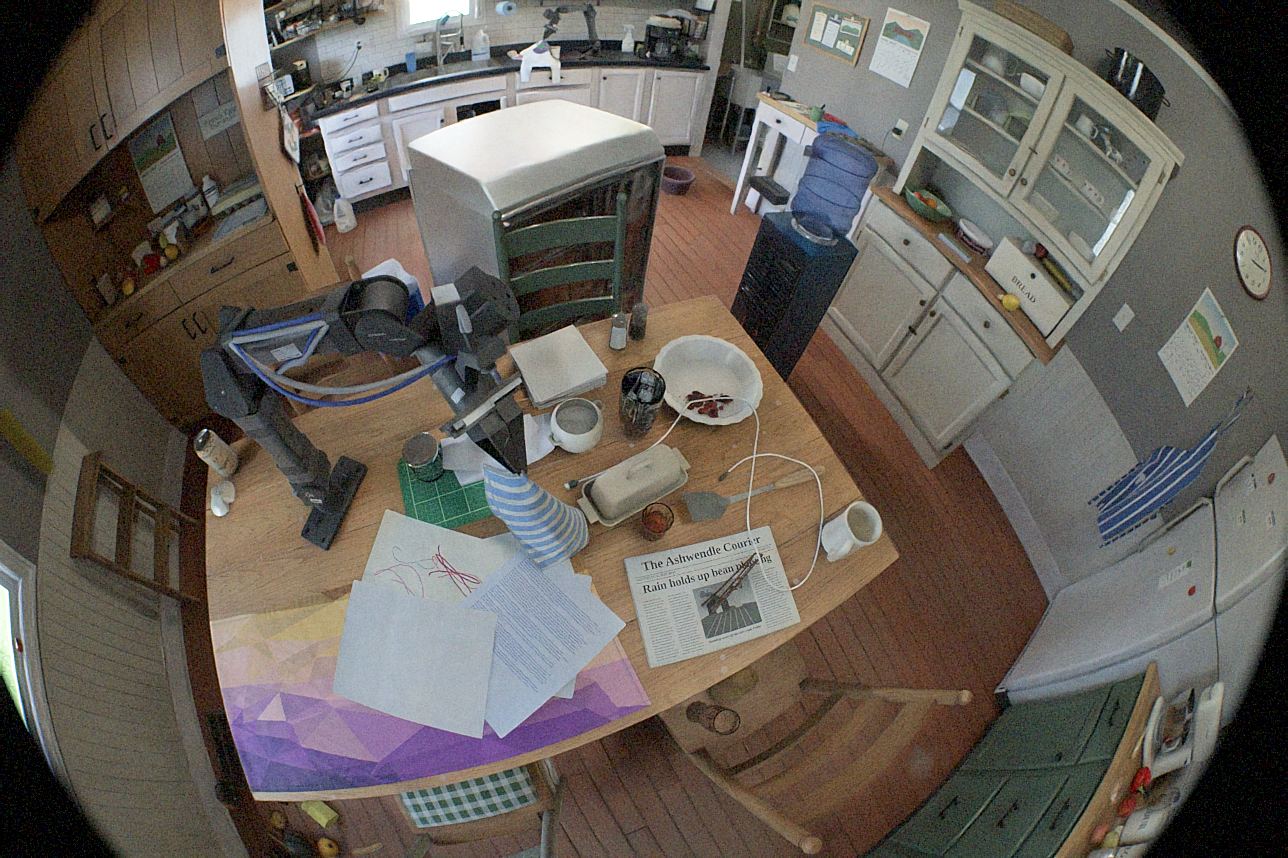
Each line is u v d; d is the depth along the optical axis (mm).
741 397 913
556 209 1187
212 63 478
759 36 2962
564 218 1240
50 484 366
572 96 2515
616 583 678
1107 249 709
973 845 437
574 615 638
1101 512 1075
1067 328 997
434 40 2102
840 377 2043
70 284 487
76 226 447
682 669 604
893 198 1515
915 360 1697
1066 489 1290
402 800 582
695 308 1069
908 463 1786
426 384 860
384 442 772
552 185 1102
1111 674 548
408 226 2462
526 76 2223
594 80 2479
